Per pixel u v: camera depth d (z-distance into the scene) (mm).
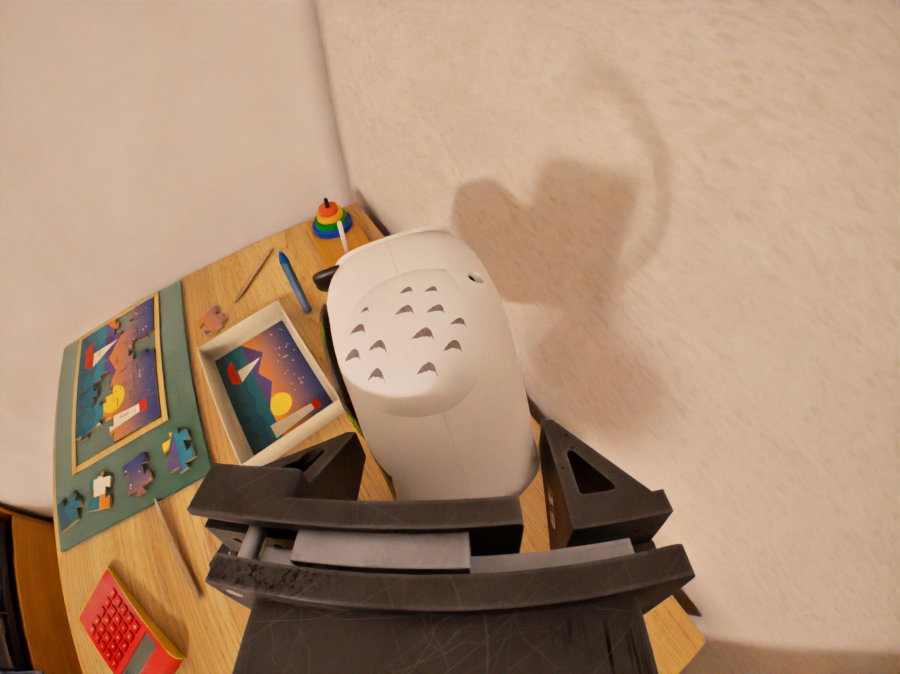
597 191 199
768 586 164
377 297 110
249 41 401
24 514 669
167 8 290
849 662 78
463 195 343
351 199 756
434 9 225
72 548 260
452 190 358
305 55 469
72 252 436
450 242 124
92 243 455
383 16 288
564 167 213
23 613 415
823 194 85
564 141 201
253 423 382
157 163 451
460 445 104
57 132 300
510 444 107
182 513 313
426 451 104
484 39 205
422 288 109
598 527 81
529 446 113
